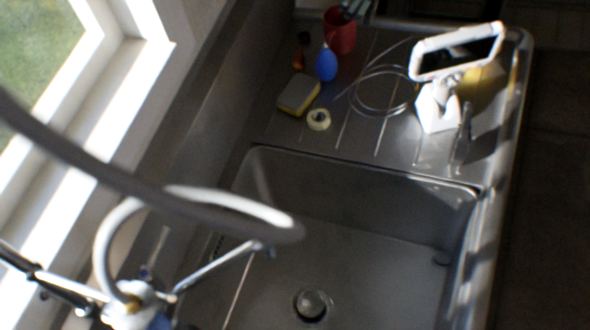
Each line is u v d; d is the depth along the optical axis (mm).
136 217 898
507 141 1045
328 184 1233
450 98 1075
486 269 926
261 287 1359
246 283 1374
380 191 1170
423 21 1263
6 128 199
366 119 1177
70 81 860
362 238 1366
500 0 1822
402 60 1241
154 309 537
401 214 1224
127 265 887
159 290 915
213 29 1076
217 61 1051
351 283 1310
